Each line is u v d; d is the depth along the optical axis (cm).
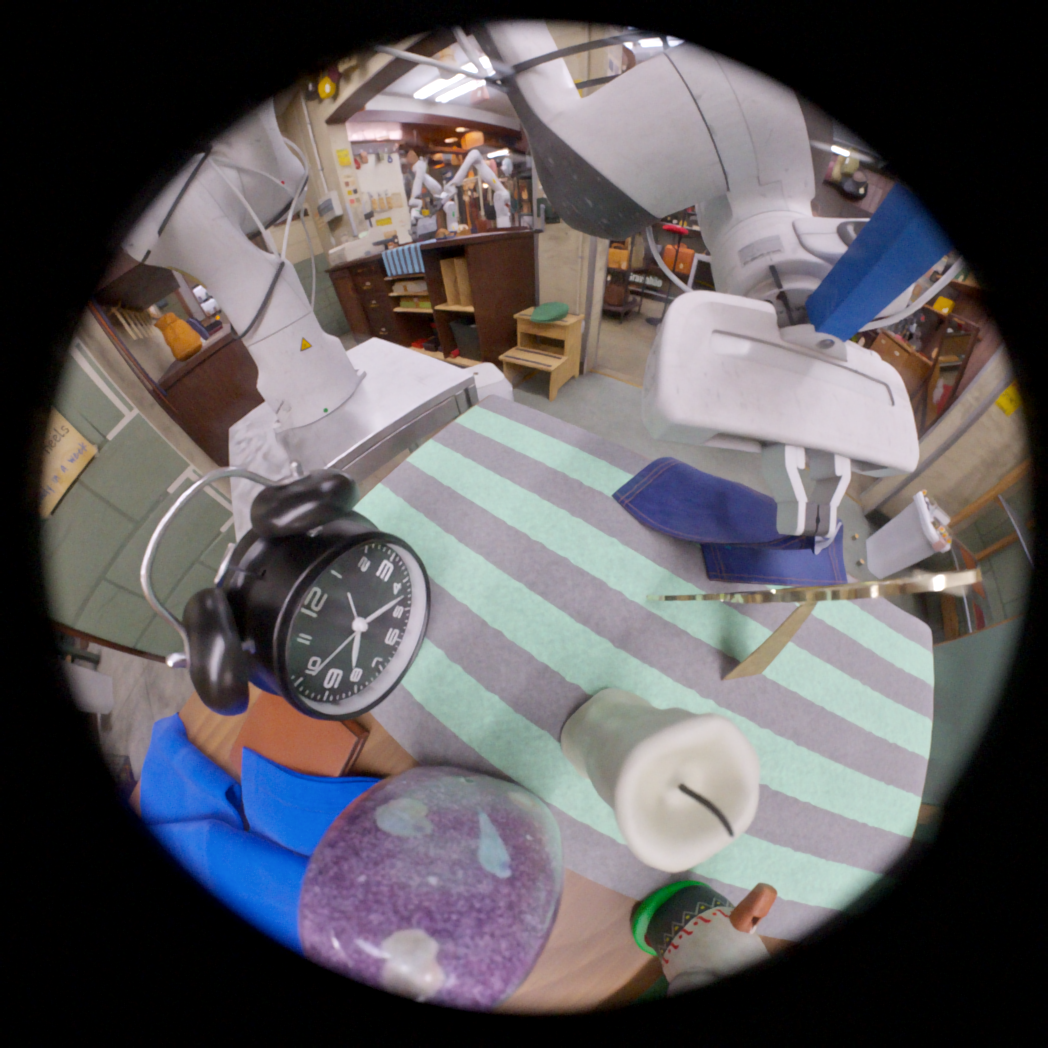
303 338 26.2
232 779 9.3
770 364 10.4
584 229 13.5
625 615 18.3
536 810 9.0
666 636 17.3
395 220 218.2
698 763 5.5
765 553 20.0
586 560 20.8
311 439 31.0
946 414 54.1
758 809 9.8
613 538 21.8
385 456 34.0
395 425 32.3
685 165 7.2
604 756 6.9
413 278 152.7
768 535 16.8
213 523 56.6
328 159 101.6
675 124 5.3
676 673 15.9
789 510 11.6
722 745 5.4
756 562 19.6
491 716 14.9
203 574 56.8
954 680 27.6
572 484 25.0
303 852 7.5
